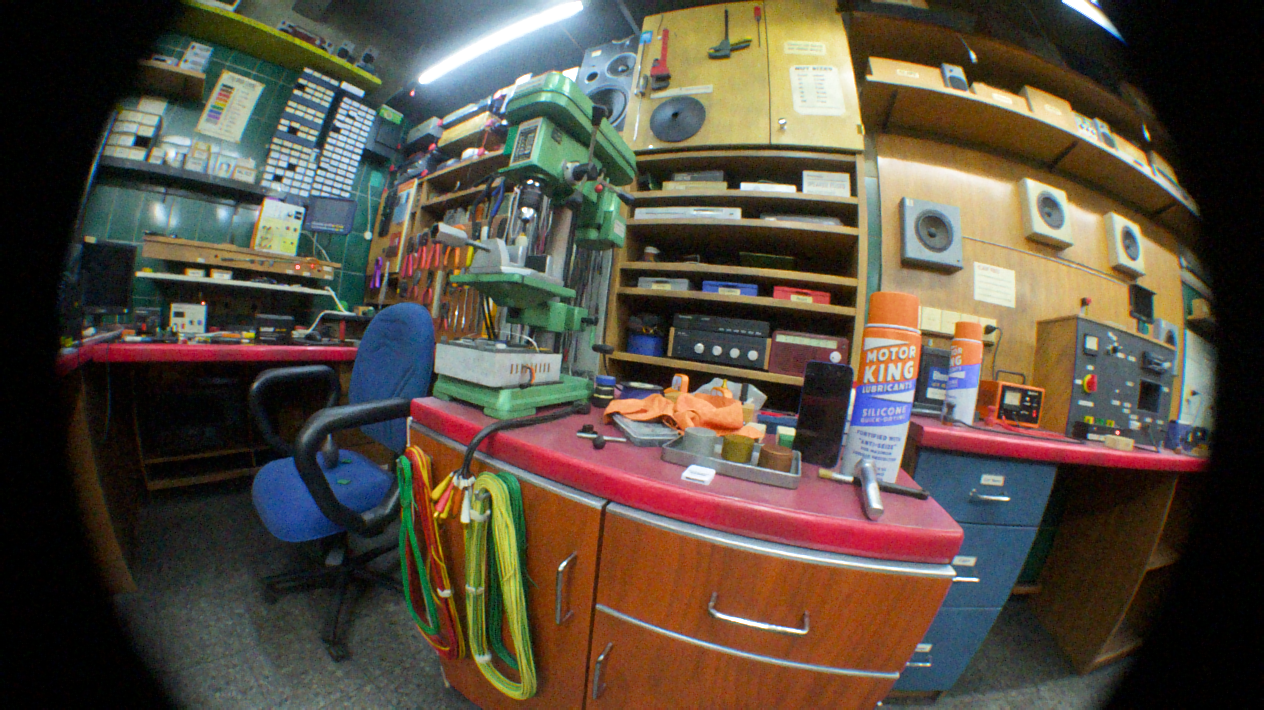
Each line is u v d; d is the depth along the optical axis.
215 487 0.853
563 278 0.694
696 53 0.979
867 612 0.244
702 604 0.313
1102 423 0.407
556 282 0.591
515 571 0.366
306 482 0.474
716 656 0.305
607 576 0.358
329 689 0.403
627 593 0.348
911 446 0.607
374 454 1.232
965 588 0.489
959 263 0.892
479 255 0.525
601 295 1.129
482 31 1.605
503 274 0.502
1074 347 0.510
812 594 0.269
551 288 0.574
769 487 0.353
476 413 0.510
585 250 1.106
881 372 0.363
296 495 0.579
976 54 0.609
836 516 0.279
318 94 1.103
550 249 0.684
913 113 0.887
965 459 0.523
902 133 1.006
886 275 1.072
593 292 1.141
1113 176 0.422
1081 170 0.560
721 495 0.325
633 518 0.344
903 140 0.993
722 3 0.935
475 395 0.517
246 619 0.428
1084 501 0.574
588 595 0.369
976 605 0.466
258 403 0.672
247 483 1.024
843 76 0.782
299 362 1.273
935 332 0.977
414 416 0.513
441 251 1.490
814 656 0.261
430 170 1.721
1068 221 0.633
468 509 0.374
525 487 0.402
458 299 1.400
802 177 1.008
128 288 0.356
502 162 1.459
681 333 1.065
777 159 0.936
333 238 1.612
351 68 1.139
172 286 0.712
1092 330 0.464
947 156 0.917
